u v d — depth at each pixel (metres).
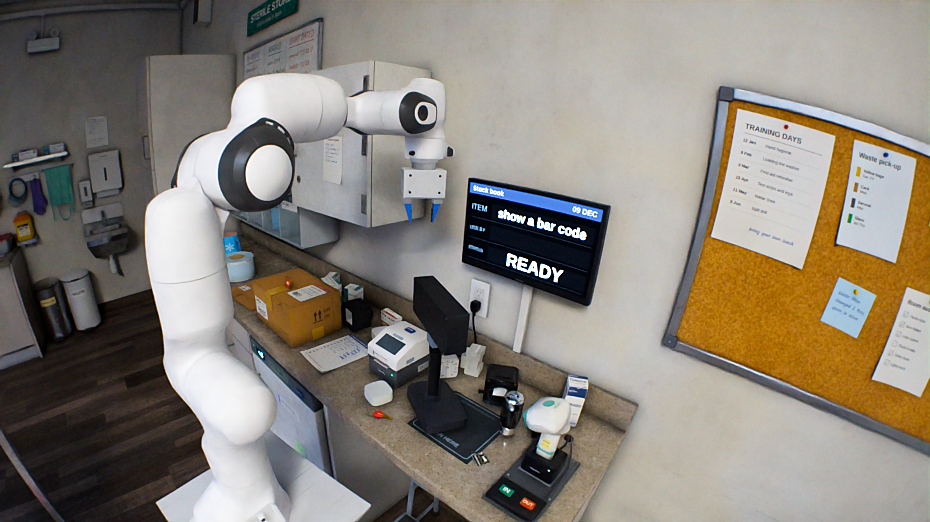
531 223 0.941
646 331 0.865
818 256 0.529
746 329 0.674
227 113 2.133
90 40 2.204
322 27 1.392
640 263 0.838
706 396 0.780
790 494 0.631
